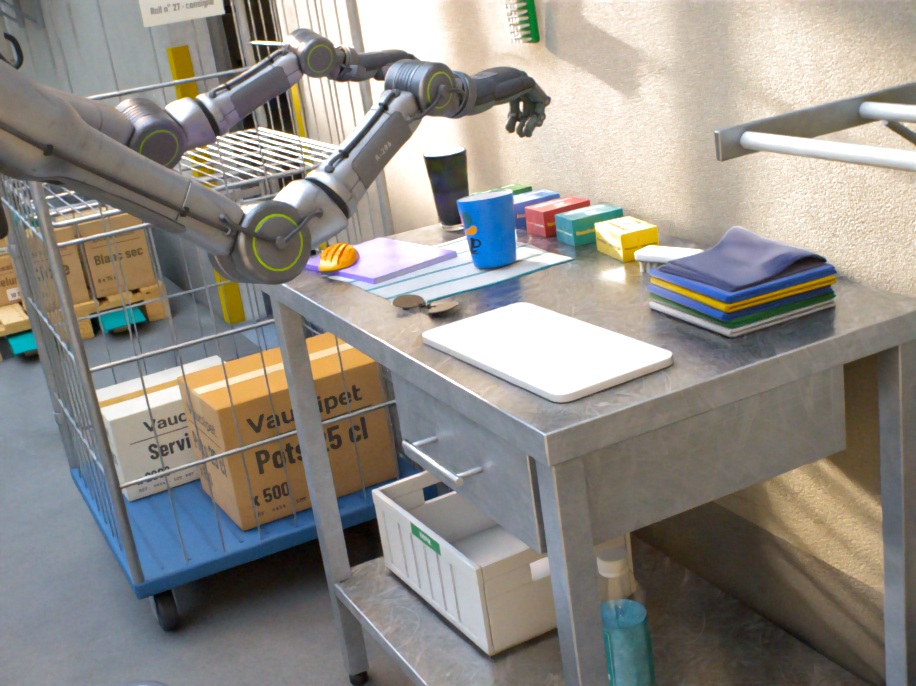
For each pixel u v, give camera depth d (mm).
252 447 2653
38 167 1314
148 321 5175
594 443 1335
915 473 1586
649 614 2080
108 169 1366
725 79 1754
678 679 1898
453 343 1593
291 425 2757
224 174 2482
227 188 2491
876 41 1481
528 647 2040
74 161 1323
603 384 1394
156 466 3019
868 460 1703
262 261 1483
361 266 2041
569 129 2175
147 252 5124
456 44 2478
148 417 2980
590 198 2176
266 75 2102
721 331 1505
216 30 4670
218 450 2749
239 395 2728
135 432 2974
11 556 3215
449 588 2101
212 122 2075
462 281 1903
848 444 1732
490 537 2404
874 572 1757
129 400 3051
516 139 2361
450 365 1551
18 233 2914
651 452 1443
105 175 1355
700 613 2061
